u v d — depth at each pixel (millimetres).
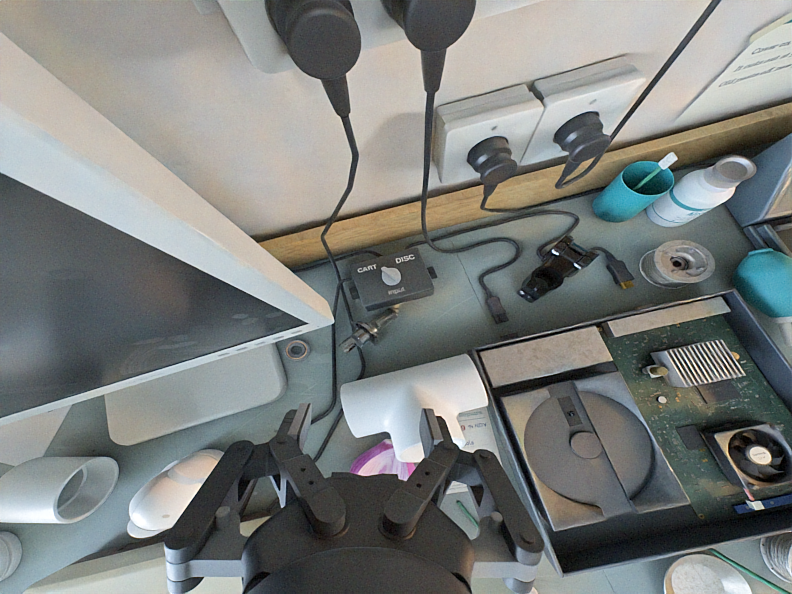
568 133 301
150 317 207
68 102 94
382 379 360
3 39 82
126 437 400
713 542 311
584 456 335
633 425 341
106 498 388
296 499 140
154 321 215
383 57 233
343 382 416
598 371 388
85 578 316
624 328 380
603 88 273
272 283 211
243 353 420
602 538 341
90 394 344
